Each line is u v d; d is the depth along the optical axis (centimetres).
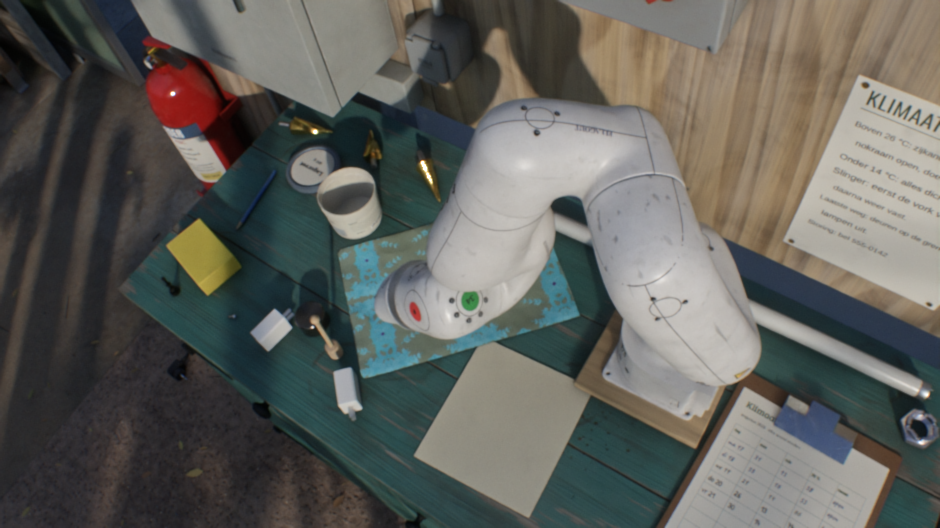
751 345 58.0
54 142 256.6
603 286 98.8
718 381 61.5
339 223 103.6
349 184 108.9
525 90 95.3
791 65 66.9
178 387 194.8
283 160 118.0
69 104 267.6
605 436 87.5
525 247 59.3
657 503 82.3
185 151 157.4
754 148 78.8
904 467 80.6
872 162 69.7
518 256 59.4
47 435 190.3
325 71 92.3
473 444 88.6
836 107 67.4
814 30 62.2
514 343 95.7
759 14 64.6
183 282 106.8
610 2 63.6
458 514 84.2
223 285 105.7
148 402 193.1
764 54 67.9
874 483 79.8
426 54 90.8
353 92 99.7
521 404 90.7
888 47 58.8
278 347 99.0
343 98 98.3
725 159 83.0
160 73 142.7
